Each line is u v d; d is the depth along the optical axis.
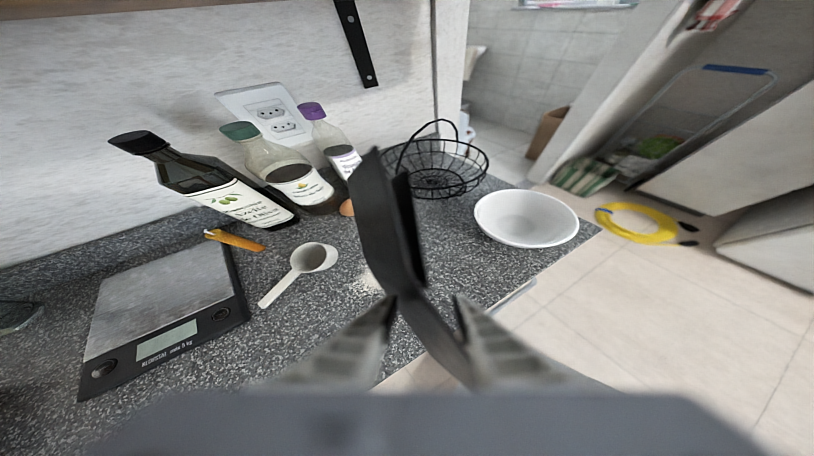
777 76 0.781
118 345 0.265
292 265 0.321
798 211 0.924
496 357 0.065
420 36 0.342
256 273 0.343
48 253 0.323
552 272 1.082
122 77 0.226
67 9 0.096
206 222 0.394
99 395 0.243
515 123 2.146
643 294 0.982
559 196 1.467
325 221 0.416
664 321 0.901
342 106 0.370
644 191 1.334
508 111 2.107
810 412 0.694
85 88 0.220
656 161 1.229
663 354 0.822
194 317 0.287
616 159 1.399
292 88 0.311
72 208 0.294
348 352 0.075
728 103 1.115
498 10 1.569
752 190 0.989
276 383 0.054
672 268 1.061
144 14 0.203
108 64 0.215
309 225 0.411
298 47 0.278
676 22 0.709
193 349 0.270
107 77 0.221
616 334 0.877
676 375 0.777
